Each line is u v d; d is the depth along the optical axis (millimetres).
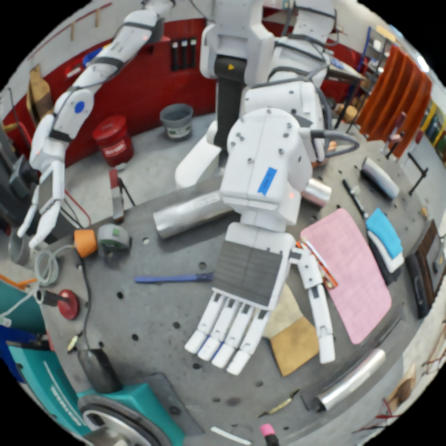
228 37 449
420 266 429
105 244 413
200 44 1169
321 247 486
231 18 347
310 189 492
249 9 291
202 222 462
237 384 347
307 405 306
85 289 406
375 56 1355
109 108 1375
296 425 279
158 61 1188
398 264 456
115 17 534
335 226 513
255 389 341
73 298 378
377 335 379
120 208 486
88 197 1496
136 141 1767
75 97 265
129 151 1593
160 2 231
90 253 427
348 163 625
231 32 409
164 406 299
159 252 461
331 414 282
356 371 292
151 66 1205
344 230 510
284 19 991
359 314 415
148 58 1117
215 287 244
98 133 1287
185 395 326
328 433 690
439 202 1922
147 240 1387
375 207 558
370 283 450
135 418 181
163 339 382
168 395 316
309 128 180
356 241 499
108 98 1278
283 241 219
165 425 227
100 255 445
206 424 288
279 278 216
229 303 243
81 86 266
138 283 428
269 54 495
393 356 343
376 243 484
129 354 356
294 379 351
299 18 247
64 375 380
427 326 1072
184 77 1451
